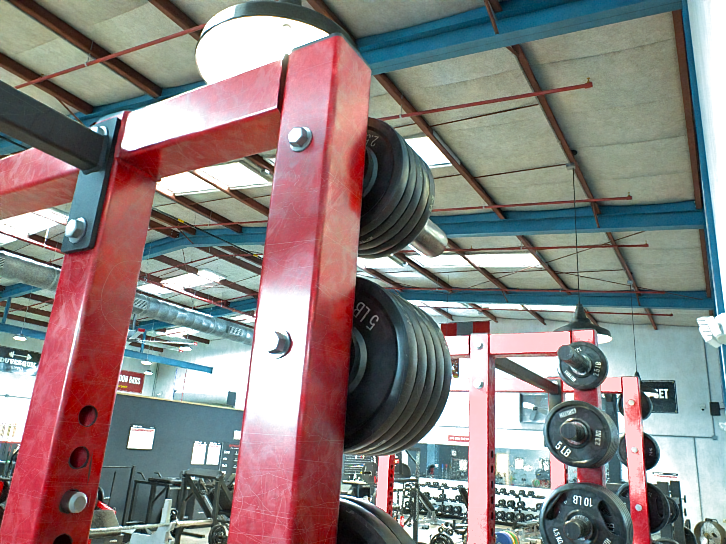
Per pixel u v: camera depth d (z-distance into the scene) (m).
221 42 2.434
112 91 8.123
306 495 0.518
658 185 8.342
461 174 8.701
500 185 9.231
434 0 5.466
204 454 13.506
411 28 5.891
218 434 13.947
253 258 16.329
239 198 11.318
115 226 0.805
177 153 0.788
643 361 16.682
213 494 9.280
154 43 6.286
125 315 0.804
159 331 23.681
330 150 0.611
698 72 3.150
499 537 11.274
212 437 13.774
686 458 15.465
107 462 11.378
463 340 2.202
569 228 9.614
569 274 13.297
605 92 6.406
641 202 8.982
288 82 0.672
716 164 2.147
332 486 0.554
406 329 0.600
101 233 0.786
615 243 10.550
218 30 2.350
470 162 8.661
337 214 0.609
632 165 7.866
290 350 0.556
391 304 0.616
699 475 15.209
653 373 16.460
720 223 2.445
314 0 5.518
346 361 0.596
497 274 14.263
